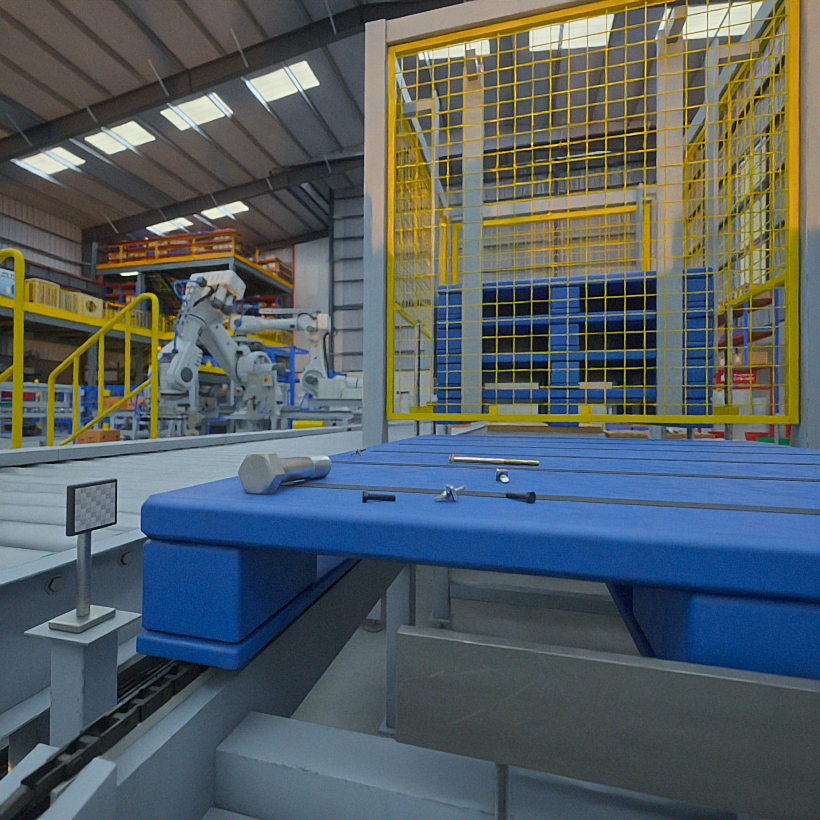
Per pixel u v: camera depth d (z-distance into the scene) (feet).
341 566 1.867
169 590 1.248
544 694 0.912
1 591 1.934
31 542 2.558
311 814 1.137
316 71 48.305
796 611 0.875
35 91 46.863
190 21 41.153
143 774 0.983
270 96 51.165
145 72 46.070
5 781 0.888
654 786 0.858
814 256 4.155
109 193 66.133
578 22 40.471
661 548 0.919
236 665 1.188
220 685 1.257
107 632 1.371
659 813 1.027
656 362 5.026
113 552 2.462
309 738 1.253
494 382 9.097
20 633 2.008
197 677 1.241
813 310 4.152
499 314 6.919
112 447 6.862
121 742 1.005
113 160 59.020
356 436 13.047
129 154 58.133
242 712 1.332
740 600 0.906
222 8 40.247
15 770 0.908
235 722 1.299
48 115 50.255
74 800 0.845
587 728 0.890
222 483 1.506
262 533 1.157
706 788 0.836
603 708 0.883
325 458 1.650
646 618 1.226
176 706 1.167
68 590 2.219
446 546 1.033
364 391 5.280
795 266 4.269
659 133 5.022
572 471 1.868
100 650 1.416
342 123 56.840
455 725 0.957
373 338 5.259
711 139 5.210
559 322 5.380
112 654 1.457
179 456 7.065
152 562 1.264
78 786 0.869
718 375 20.130
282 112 53.811
